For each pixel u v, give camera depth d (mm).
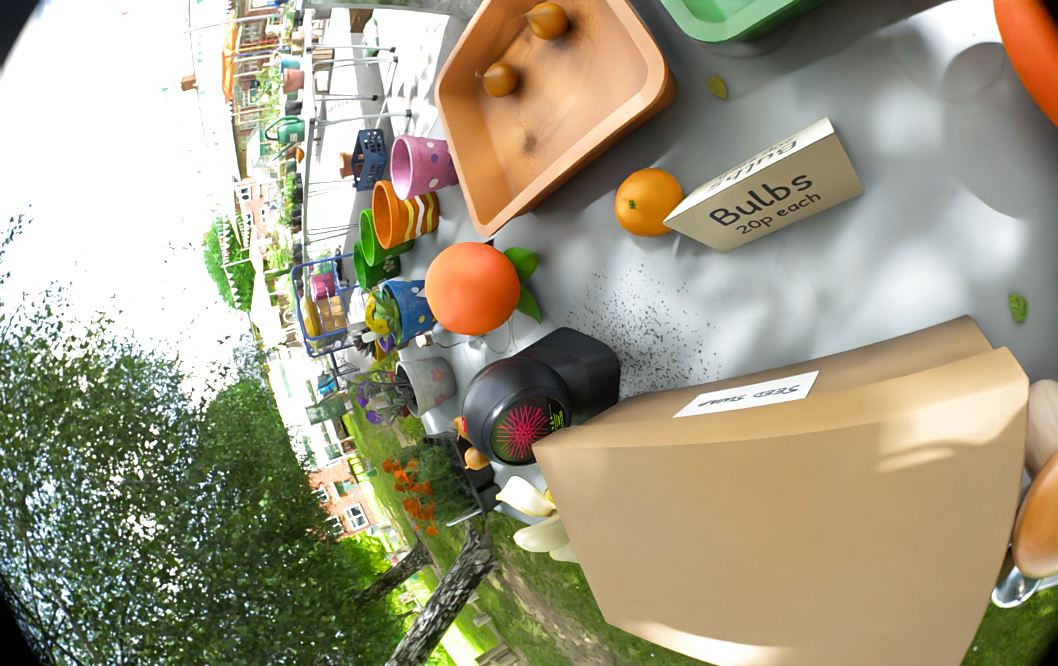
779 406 152
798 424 125
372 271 725
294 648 1221
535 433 313
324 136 4877
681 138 237
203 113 12359
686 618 194
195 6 6100
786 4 106
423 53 1826
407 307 575
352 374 7449
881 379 123
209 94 10700
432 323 629
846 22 113
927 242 126
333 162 4502
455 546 4467
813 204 171
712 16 160
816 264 189
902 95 108
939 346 109
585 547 268
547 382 307
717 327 260
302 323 2054
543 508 398
